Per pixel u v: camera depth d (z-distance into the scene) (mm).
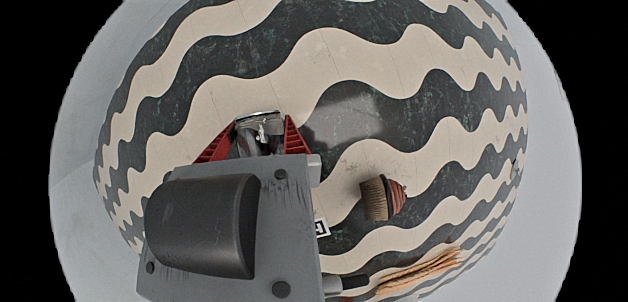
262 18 113
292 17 117
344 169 214
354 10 110
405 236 284
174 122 166
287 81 161
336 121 186
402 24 114
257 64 147
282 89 165
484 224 317
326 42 138
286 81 161
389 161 211
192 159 196
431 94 164
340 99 173
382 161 211
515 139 178
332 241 275
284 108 176
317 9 111
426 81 155
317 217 249
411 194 238
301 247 53
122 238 324
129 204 230
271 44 135
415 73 152
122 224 272
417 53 136
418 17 101
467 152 204
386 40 132
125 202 227
